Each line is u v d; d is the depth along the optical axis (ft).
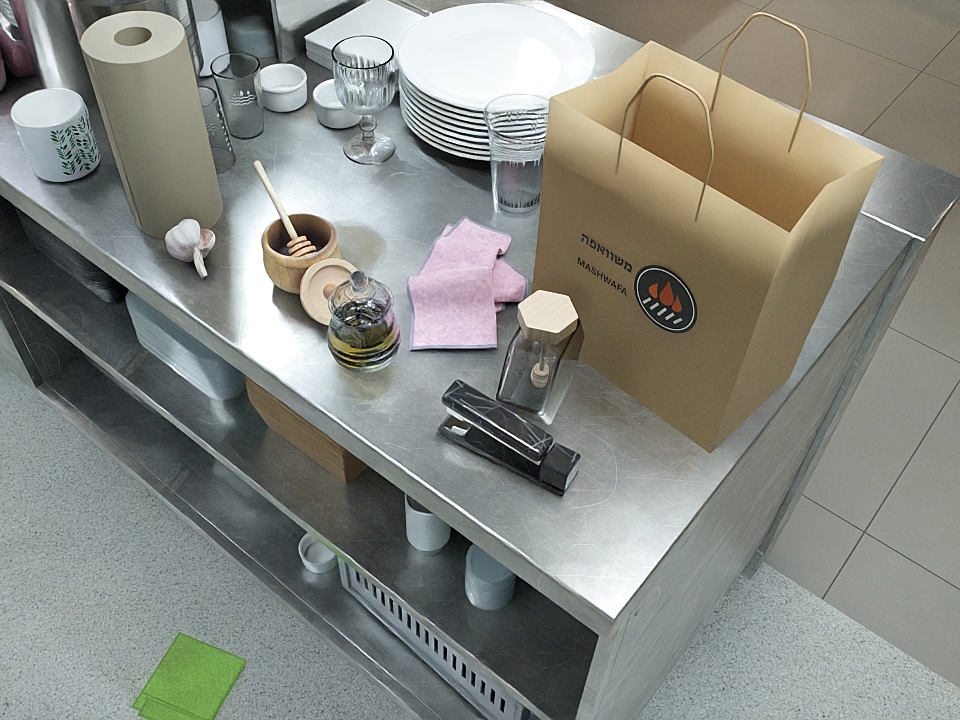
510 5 4.517
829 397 4.592
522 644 4.071
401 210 4.021
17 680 5.625
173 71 3.359
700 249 2.762
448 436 3.221
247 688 5.636
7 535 6.261
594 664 3.217
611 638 3.023
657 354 3.152
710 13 11.074
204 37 4.483
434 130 4.166
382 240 3.892
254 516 5.734
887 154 4.391
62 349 6.357
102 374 6.430
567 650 4.060
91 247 3.840
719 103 3.052
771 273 2.610
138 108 3.383
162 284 3.685
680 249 2.822
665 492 3.120
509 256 3.852
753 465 3.568
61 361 6.403
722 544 4.097
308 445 4.480
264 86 4.512
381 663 5.151
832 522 6.525
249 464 4.641
